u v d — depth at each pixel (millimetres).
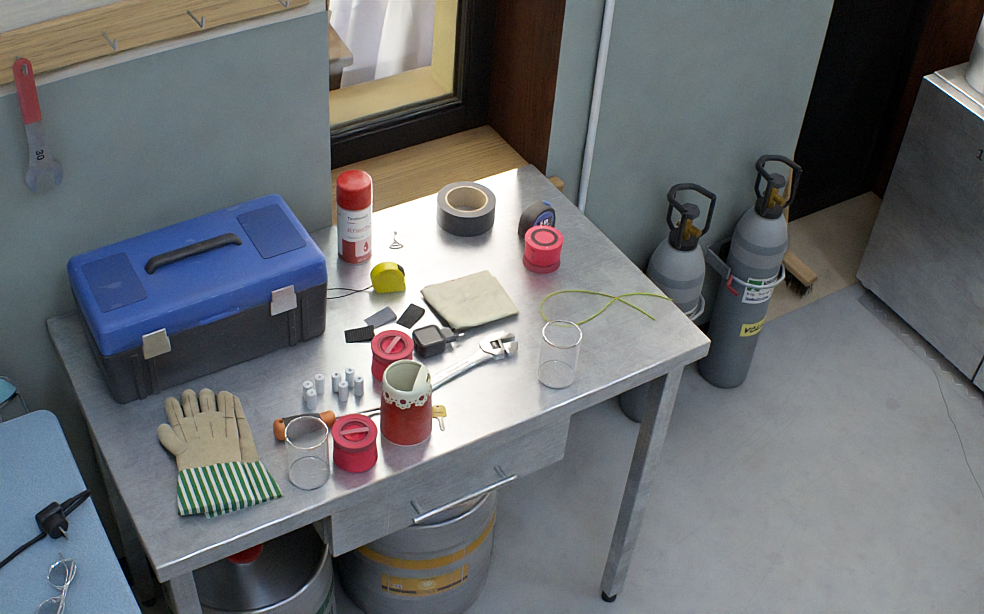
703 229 2710
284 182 2089
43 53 1644
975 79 2945
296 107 1996
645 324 2068
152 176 1921
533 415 1892
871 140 3759
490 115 2586
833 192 3798
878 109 3663
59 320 1980
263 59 1894
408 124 2478
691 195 2786
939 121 2996
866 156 3806
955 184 3018
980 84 2934
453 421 1871
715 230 2939
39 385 2067
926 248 3193
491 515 2449
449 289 2092
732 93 2621
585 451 2989
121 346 1757
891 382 3241
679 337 2049
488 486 1907
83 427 2195
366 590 2503
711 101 2598
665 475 2944
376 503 1829
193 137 1917
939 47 3453
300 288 1890
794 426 3094
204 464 1739
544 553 2743
